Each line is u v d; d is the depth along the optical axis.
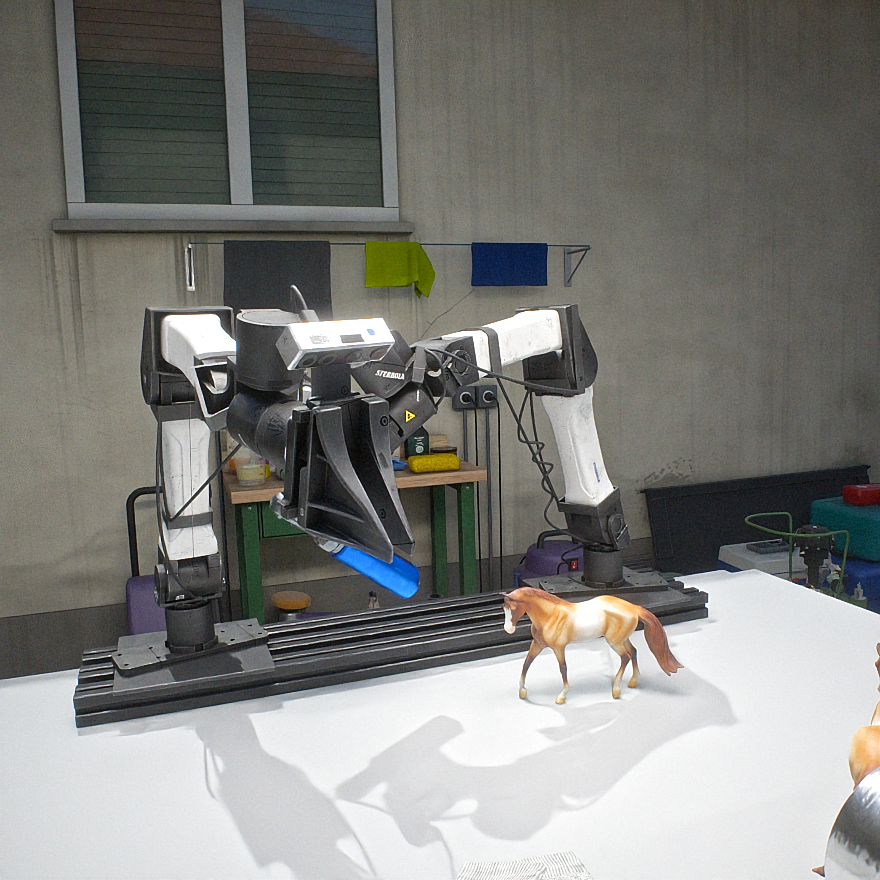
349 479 0.585
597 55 3.328
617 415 3.543
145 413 2.896
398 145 3.094
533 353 1.077
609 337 3.488
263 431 0.644
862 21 3.765
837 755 0.831
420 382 0.915
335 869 0.679
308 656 1.062
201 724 0.953
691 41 3.468
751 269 3.697
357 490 0.584
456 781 0.813
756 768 0.814
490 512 3.349
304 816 0.759
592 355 1.138
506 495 3.406
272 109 2.920
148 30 2.753
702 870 0.660
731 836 0.704
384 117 3.035
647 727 0.912
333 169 3.017
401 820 0.749
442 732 0.918
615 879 0.654
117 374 2.850
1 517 2.773
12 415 2.751
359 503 0.581
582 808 0.758
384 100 3.028
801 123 3.706
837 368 3.930
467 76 3.154
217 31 2.828
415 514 3.281
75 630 2.894
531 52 3.231
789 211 3.735
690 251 3.578
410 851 0.701
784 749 0.849
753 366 3.759
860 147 3.837
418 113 3.106
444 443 3.259
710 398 3.697
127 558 2.928
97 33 2.701
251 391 0.678
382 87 3.020
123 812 0.770
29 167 2.684
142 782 0.825
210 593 1.041
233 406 0.676
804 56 3.674
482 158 3.212
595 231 3.412
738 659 1.091
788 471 3.896
